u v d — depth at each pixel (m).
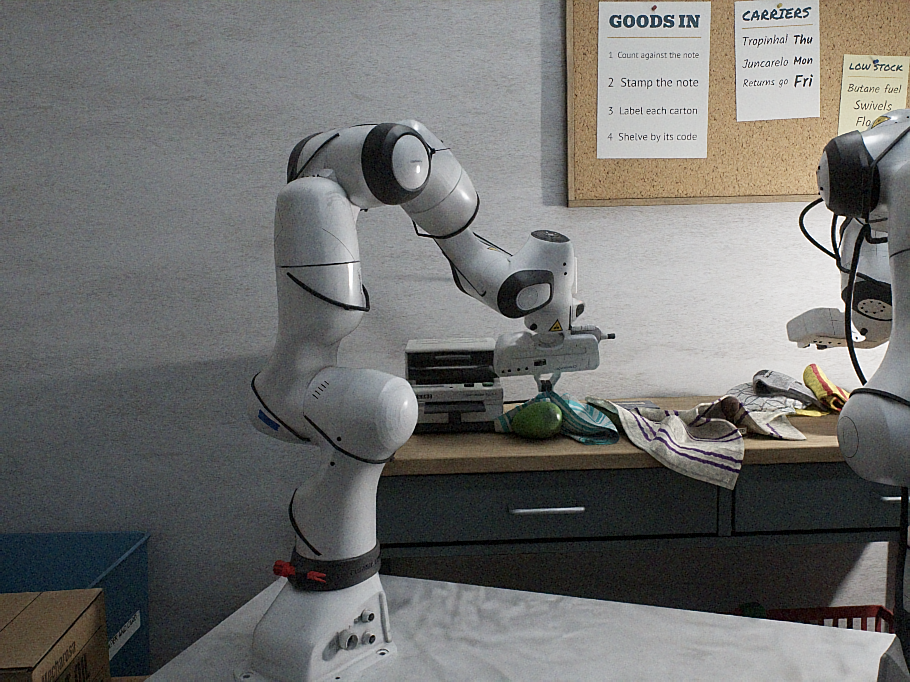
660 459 1.293
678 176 1.732
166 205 1.729
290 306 0.961
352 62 1.704
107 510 1.804
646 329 1.786
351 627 0.987
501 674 0.971
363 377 0.967
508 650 1.029
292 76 1.705
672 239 1.764
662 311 1.782
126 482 1.798
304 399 0.984
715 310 1.785
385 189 0.963
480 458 1.300
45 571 1.786
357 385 0.958
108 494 1.800
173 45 1.691
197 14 1.685
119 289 1.748
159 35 1.688
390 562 1.792
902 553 0.796
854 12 1.701
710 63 1.706
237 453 1.796
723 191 1.738
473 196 1.152
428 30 1.700
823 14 1.700
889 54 1.713
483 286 1.309
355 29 1.697
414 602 1.180
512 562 1.841
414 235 1.750
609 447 1.336
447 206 1.121
